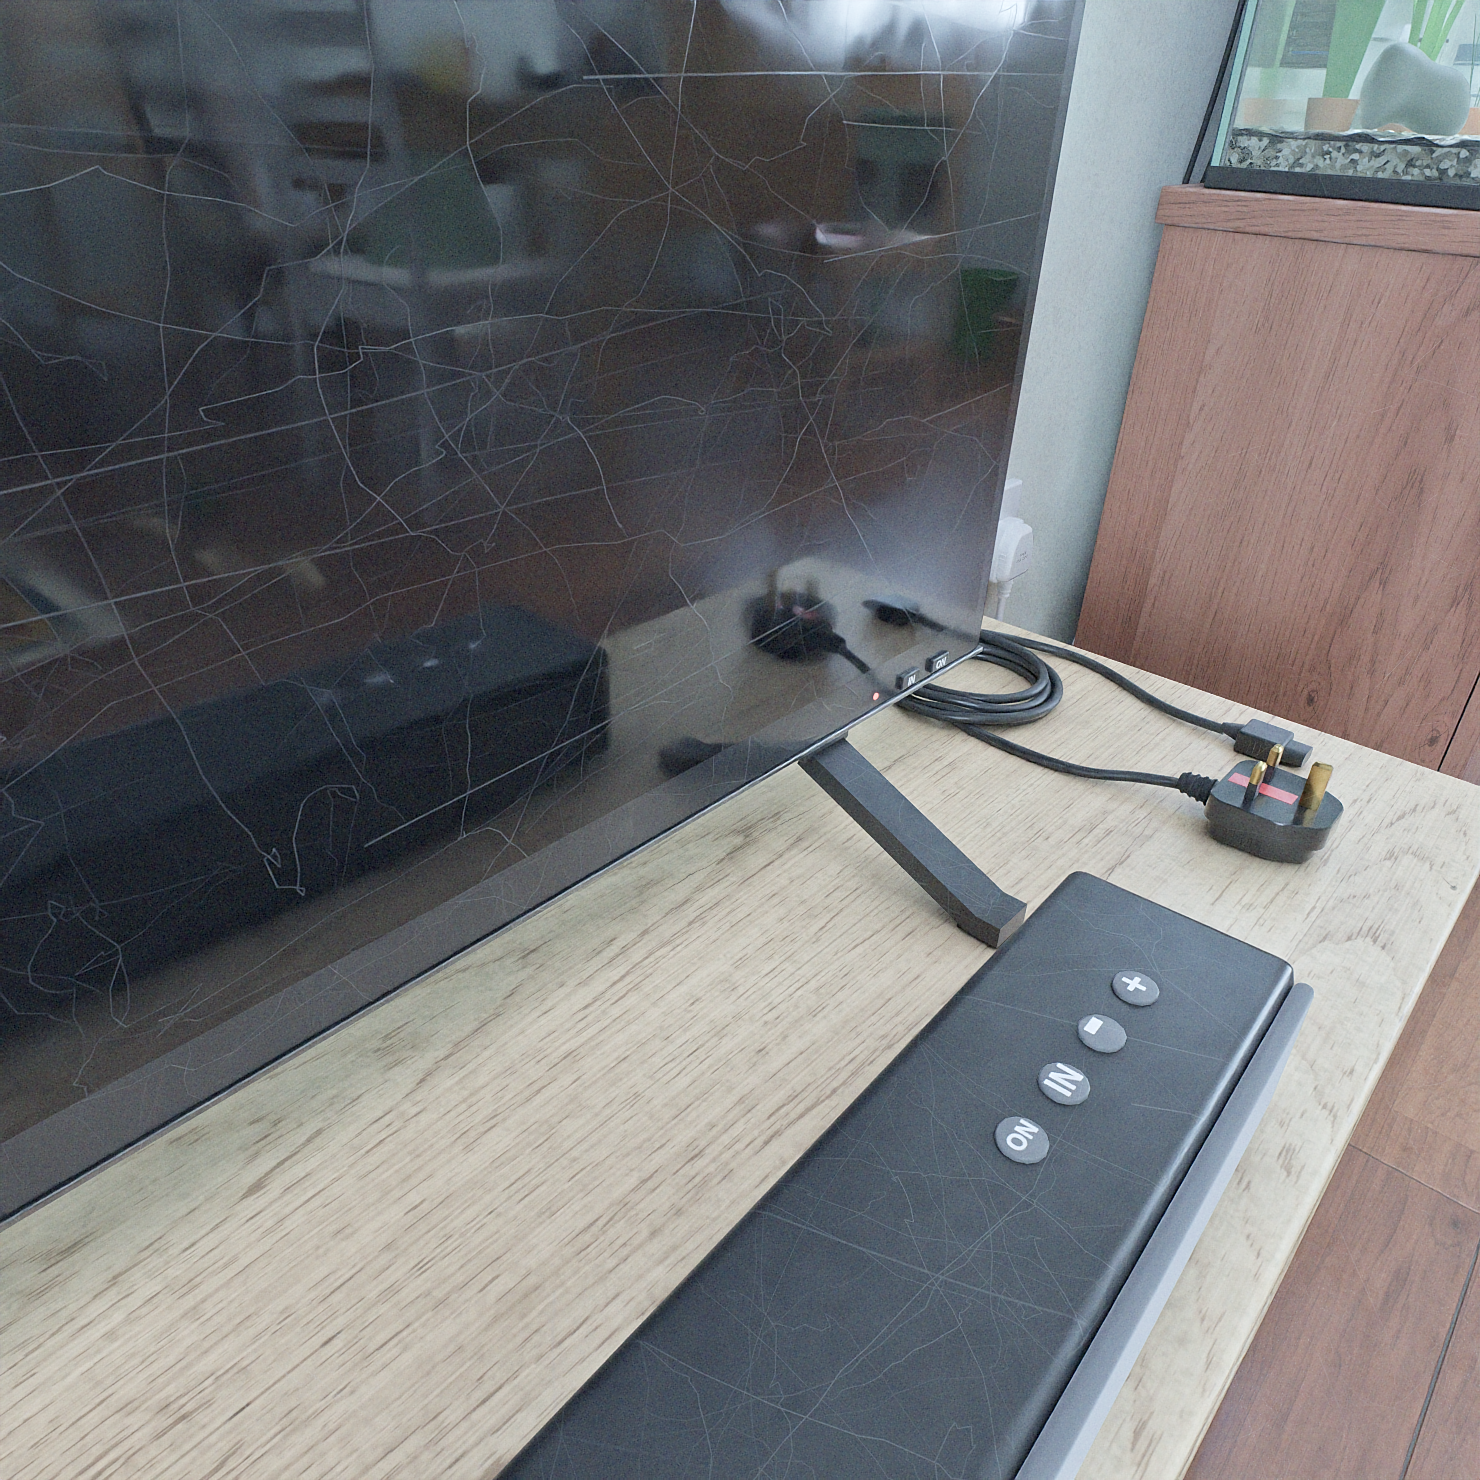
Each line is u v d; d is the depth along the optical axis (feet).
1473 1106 3.287
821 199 1.123
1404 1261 2.831
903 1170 0.903
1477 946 3.926
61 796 0.764
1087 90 2.667
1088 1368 0.778
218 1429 0.902
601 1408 0.732
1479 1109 3.277
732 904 1.508
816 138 1.085
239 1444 0.893
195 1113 0.948
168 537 0.754
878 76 1.119
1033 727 1.967
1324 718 3.128
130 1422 0.904
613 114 0.898
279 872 0.925
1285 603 3.085
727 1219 1.088
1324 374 2.816
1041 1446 0.732
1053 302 2.926
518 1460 0.705
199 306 0.714
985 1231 0.857
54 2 0.602
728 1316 0.790
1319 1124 1.218
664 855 1.598
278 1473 0.875
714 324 1.073
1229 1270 1.061
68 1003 0.824
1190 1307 1.026
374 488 0.859
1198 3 2.922
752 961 1.411
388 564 0.894
